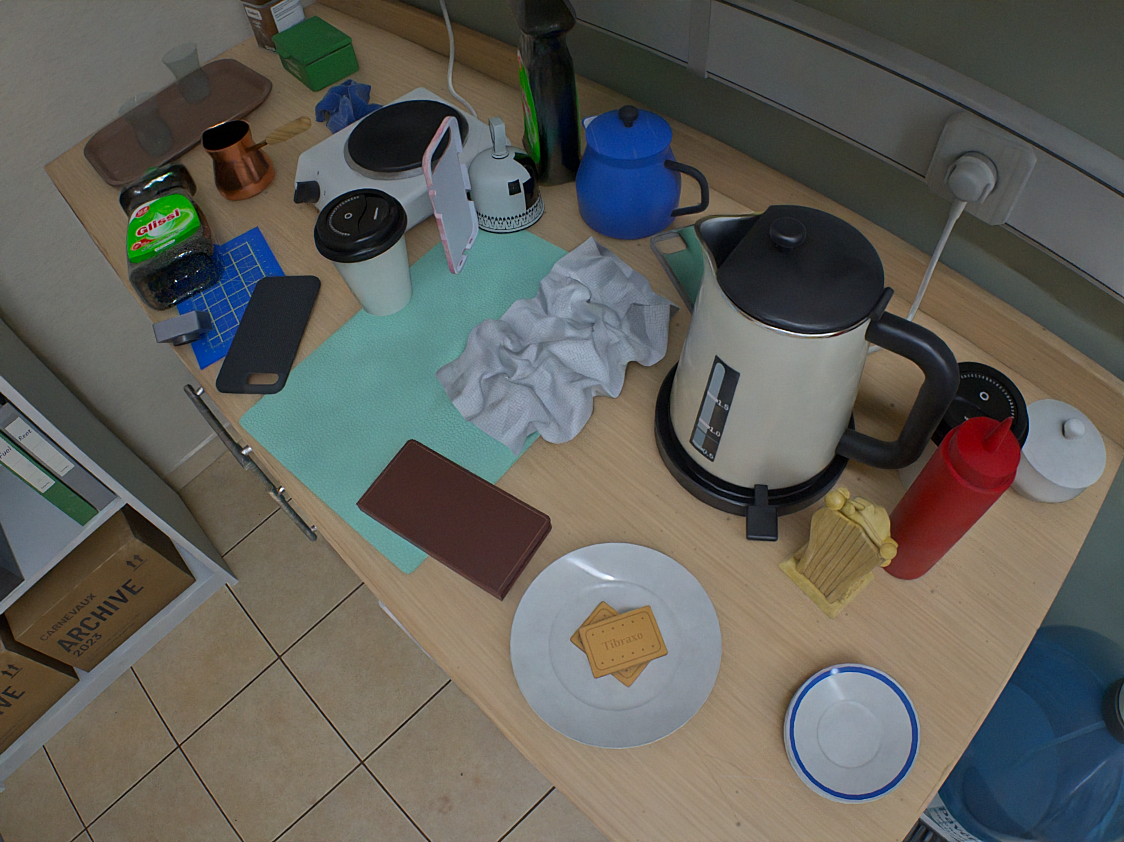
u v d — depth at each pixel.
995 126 0.504
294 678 1.441
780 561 0.578
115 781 1.328
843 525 0.467
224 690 1.433
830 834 0.460
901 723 0.479
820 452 0.550
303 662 1.458
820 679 0.502
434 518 0.605
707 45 0.673
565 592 0.572
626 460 0.642
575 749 0.513
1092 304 0.568
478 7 0.954
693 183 0.835
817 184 0.741
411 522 0.604
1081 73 0.449
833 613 0.544
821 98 0.618
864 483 0.608
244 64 1.112
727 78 0.685
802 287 0.446
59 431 1.004
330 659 1.459
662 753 0.505
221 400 0.718
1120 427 0.586
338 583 1.552
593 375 0.669
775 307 0.442
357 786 1.312
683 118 0.824
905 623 0.538
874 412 0.646
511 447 0.650
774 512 0.559
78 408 1.273
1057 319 0.610
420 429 0.673
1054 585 0.538
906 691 0.509
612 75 0.861
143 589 1.369
